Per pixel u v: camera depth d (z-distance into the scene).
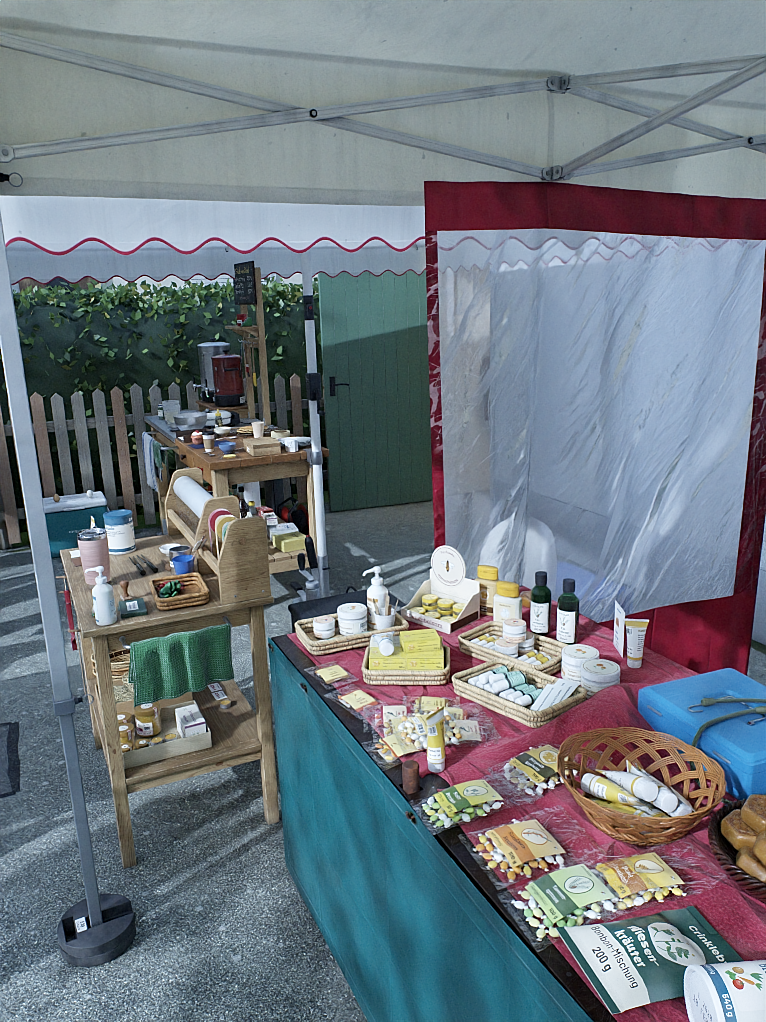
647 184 2.430
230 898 2.332
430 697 1.755
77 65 1.742
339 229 2.477
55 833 2.647
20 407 1.803
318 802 1.922
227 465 4.121
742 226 2.600
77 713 3.422
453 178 2.165
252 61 1.879
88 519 5.589
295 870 2.212
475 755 1.558
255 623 2.468
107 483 5.931
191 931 2.215
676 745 1.431
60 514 5.502
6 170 1.740
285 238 2.415
